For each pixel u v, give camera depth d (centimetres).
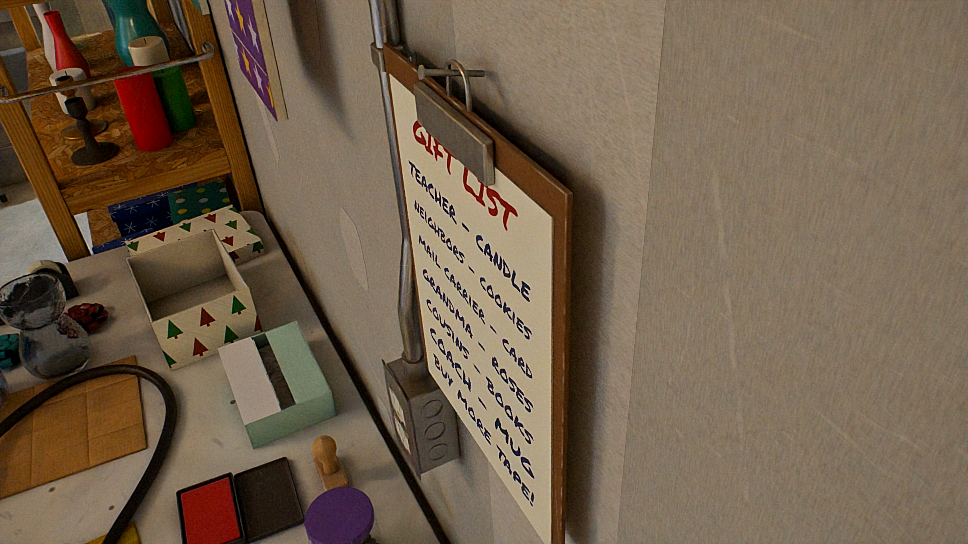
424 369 67.6
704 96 26.0
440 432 70.7
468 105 39.8
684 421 34.2
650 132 29.4
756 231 25.9
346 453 104.1
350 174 78.0
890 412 23.1
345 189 82.5
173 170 146.5
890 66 19.4
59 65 172.4
